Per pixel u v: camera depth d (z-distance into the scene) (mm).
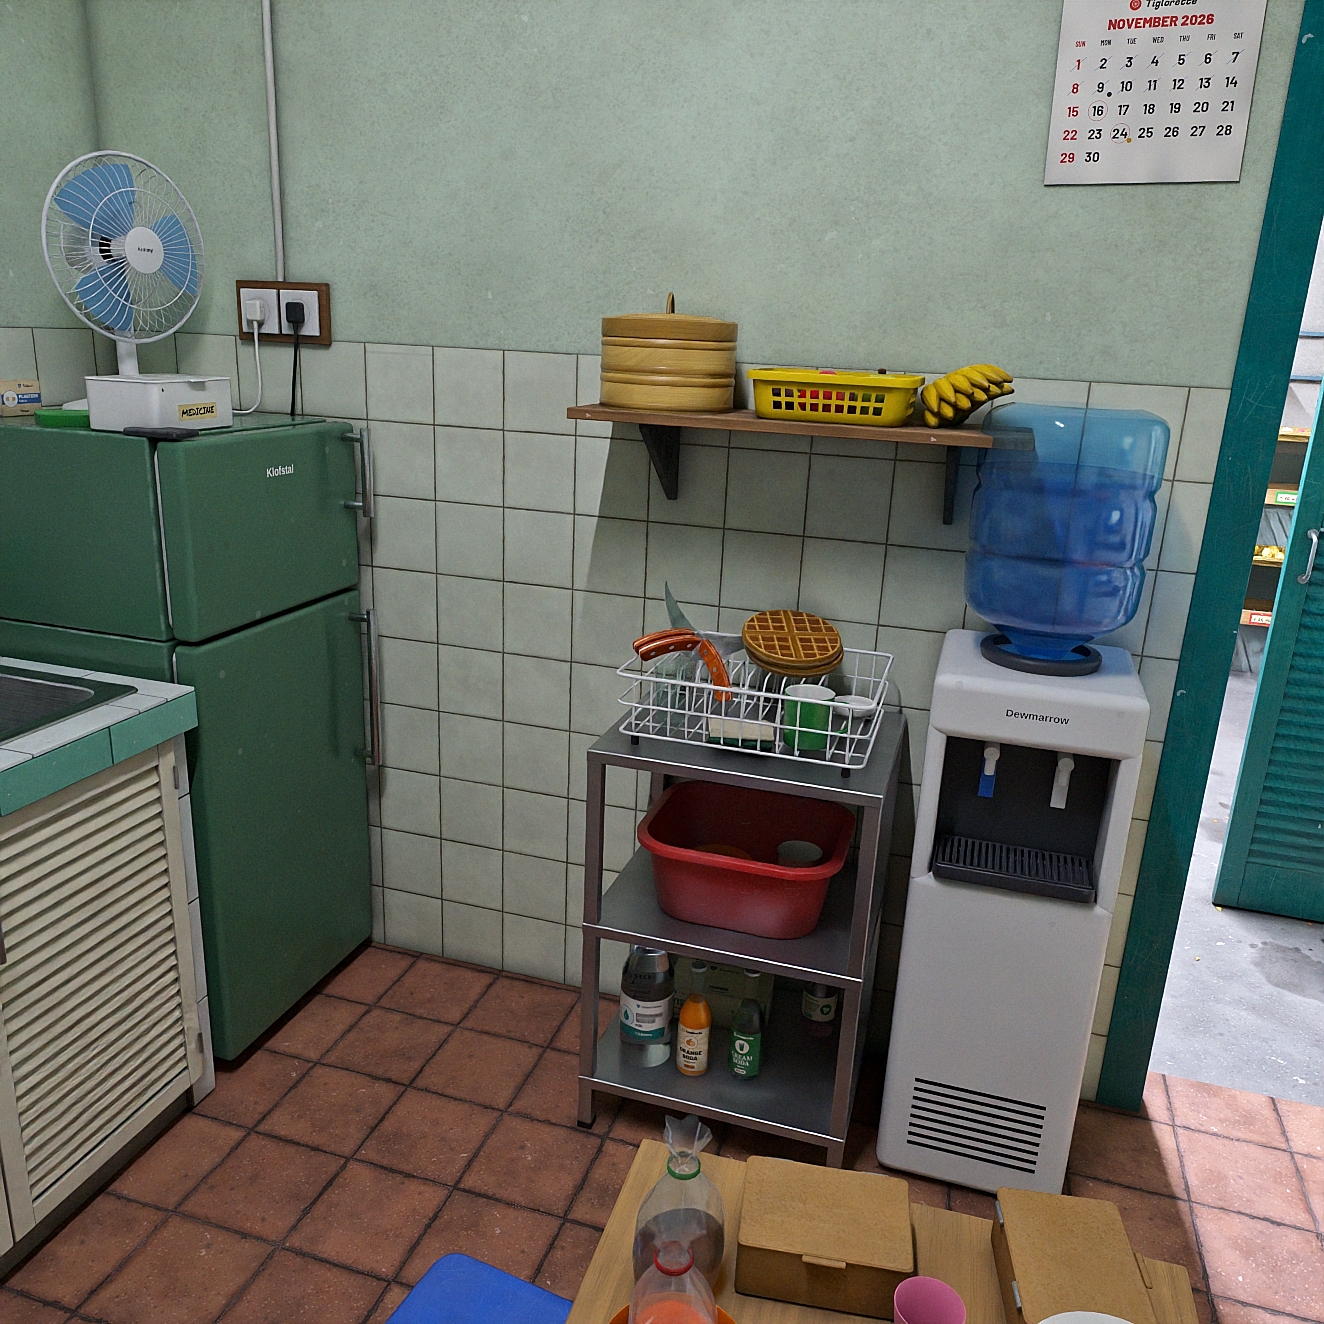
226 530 1843
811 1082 1965
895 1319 1021
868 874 1685
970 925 1730
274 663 2017
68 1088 1664
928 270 1809
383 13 1963
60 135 2115
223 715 1897
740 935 1849
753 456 1975
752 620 1952
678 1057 1967
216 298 2217
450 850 2408
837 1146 1832
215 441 1793
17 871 1528
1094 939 1676
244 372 2240
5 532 1865
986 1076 1793
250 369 2234
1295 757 2735
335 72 2018
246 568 1906
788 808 2052
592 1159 1910
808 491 1962
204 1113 1976
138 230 1948
